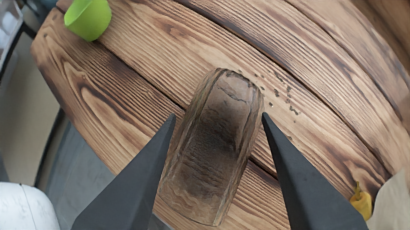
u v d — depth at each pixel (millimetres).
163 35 198
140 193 66
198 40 197
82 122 177
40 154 755
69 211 301
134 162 82
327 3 219
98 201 59
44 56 195
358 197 147
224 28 205
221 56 194
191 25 201
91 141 173
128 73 189
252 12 207
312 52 199
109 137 175
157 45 196
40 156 752
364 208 134
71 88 185
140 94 184
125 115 180
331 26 209
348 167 172
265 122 118
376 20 224
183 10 206
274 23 205
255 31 201
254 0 211
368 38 211
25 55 897
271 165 172
